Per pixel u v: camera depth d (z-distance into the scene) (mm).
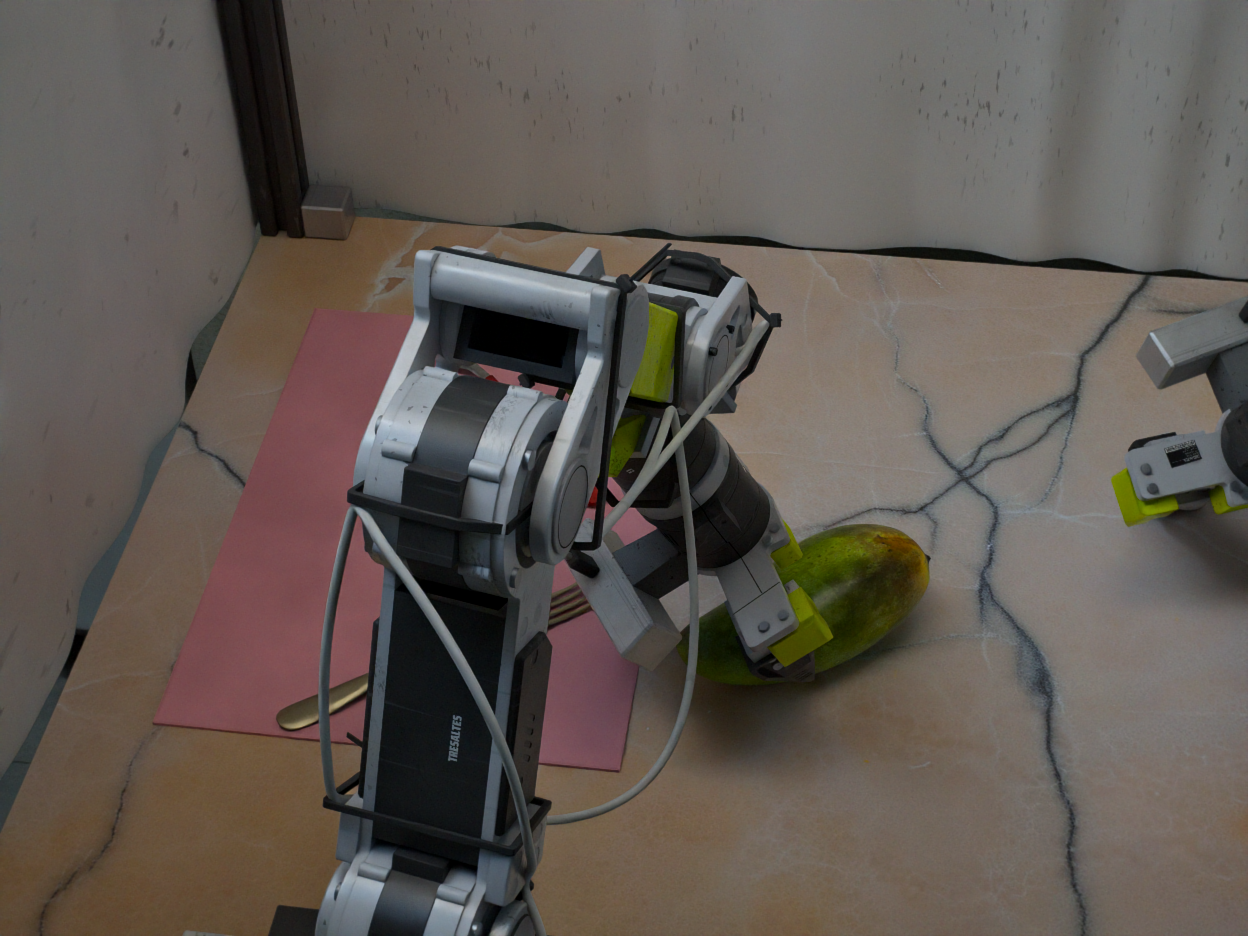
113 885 1095
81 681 1194
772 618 1066
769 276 1440
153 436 1325
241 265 1451
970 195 1425
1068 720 1161
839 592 1155
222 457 1323
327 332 1404
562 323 810
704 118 1407
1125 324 1397
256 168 1442
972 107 1378
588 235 1476
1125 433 1323
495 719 797
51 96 1129
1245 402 1161
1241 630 1205
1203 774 1133
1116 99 1358
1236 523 1265
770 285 1433
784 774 1138
